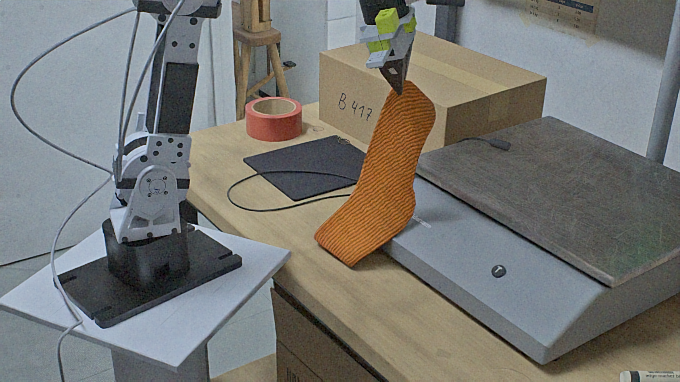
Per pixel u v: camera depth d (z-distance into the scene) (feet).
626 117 4.739
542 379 3.076
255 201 4.260
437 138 4.383
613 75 4.739
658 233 3.361
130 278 3.326
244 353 7.685
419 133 3.492
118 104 8.859
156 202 3.228
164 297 3.327
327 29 10.963
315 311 3.561
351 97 4.885
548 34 5.062
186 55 3.033
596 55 4.802
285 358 5.357
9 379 7.287
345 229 3.717
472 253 3.461
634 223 3.430
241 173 4.540
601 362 3.167
